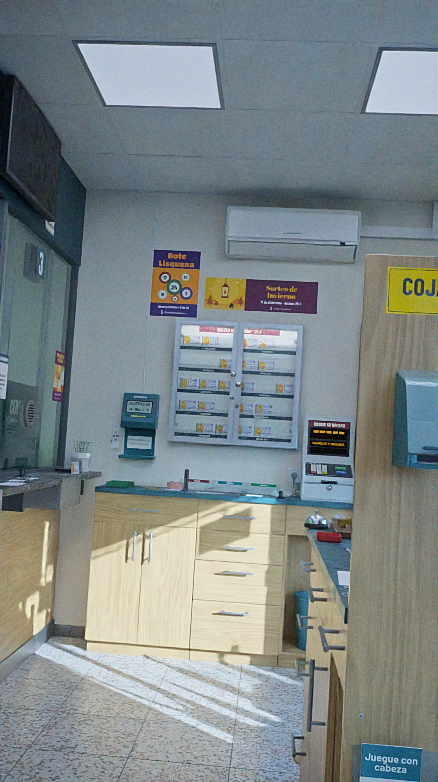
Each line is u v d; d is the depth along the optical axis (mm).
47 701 3451
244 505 4207
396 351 1336
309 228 4416
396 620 1304
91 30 2854
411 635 1301
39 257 3973
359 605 1310
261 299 4606
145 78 3198
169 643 4184
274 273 4612
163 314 4642
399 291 1342
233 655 4214
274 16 2684
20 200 3550
